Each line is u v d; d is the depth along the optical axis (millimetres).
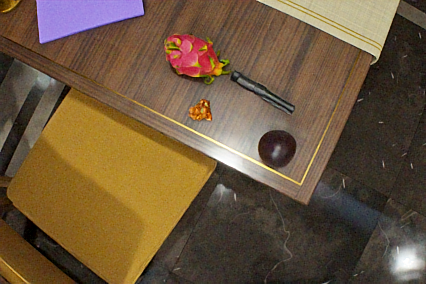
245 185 1525
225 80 805
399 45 1554
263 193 1518
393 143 1512
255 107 796
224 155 789
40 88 1609
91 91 817
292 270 1481
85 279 1514
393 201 1488
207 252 1504
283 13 815
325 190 1507
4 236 863
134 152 1073
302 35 808
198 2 826
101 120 1088
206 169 1066
